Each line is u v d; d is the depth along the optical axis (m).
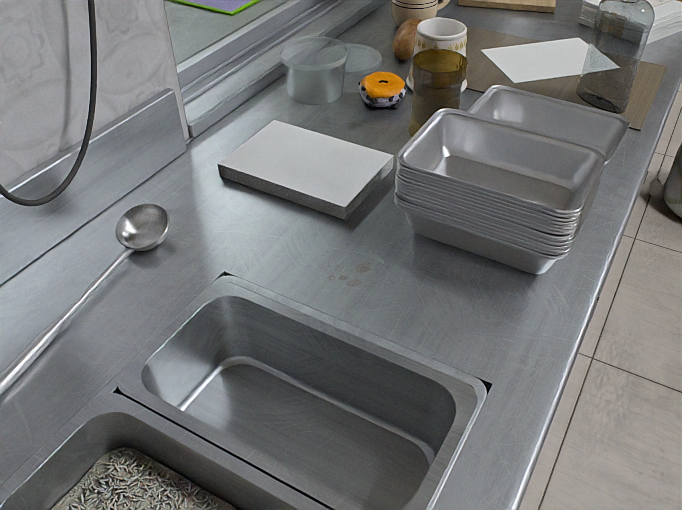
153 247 0.767
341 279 0.738
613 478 1.520
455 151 0.820
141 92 0.855
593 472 1.532
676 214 2.233
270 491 0.540
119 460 0.614
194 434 0.627
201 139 0.970
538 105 0.964
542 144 0.765
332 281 0.736
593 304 0.707
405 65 1.157
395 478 0.655
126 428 0.614
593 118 0.930
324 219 0.822
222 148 0.951
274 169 0.872
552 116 0.959
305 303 0.710
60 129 0.760
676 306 1.940
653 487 1.503
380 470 0.662
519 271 0.747
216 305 0.718
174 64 0.892
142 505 0.577
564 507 1.467
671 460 1.555
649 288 1.999
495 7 1.356
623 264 2.083
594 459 1.558
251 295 0.715
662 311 1.925
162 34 0.854
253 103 1.054
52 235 0.775
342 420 0.708
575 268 0.750
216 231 0.805
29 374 0.638
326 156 0.895
